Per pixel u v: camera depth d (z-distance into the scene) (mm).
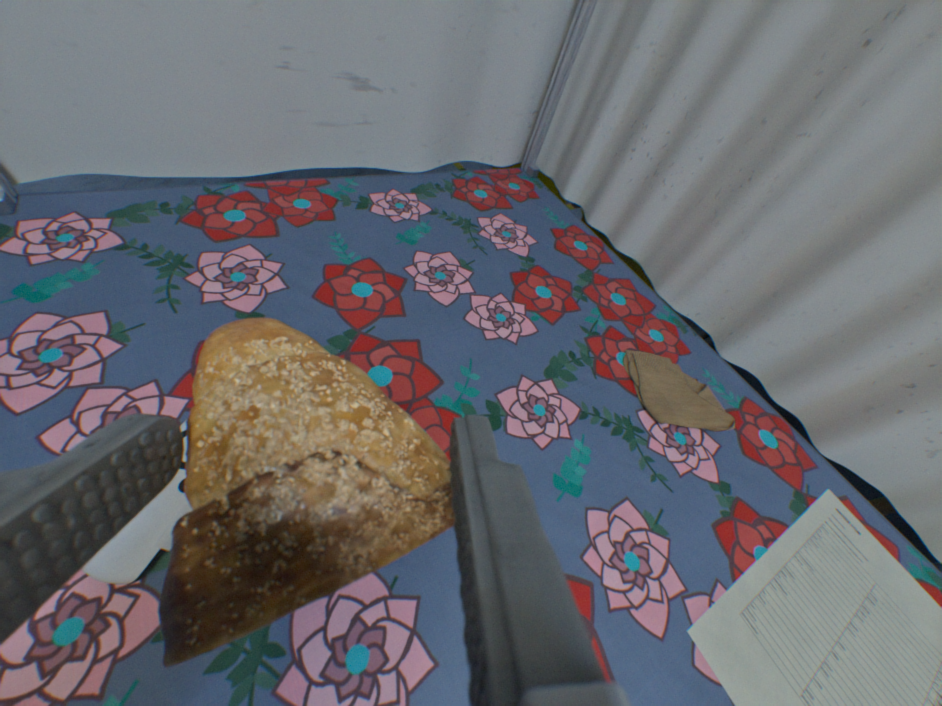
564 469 376
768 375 525
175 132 460
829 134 394
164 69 411
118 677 222
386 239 525
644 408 451
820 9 389
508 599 51
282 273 442
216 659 236
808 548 389
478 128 683
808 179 418
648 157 576
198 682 228
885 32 345
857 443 445
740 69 447
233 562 83
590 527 346
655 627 309
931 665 345
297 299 424
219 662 236
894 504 453
